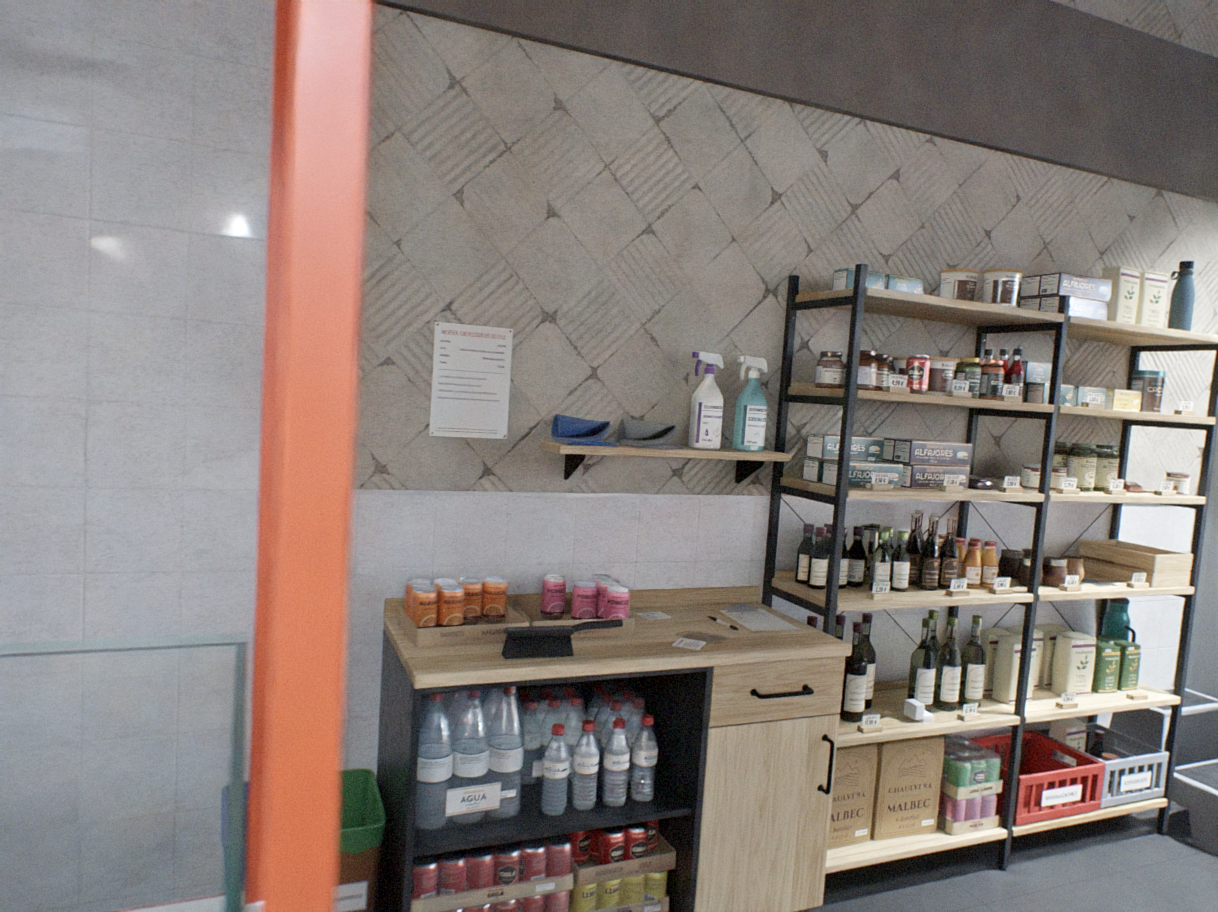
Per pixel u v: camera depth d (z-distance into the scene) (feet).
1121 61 9.885
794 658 7.165
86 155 6.119
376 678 7.326
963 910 8.275
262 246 6.631
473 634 6.684
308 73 1.121
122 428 6.383
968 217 9.374
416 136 6.998
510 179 7.340
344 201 1.155
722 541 8.555
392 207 6.981
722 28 7.853
